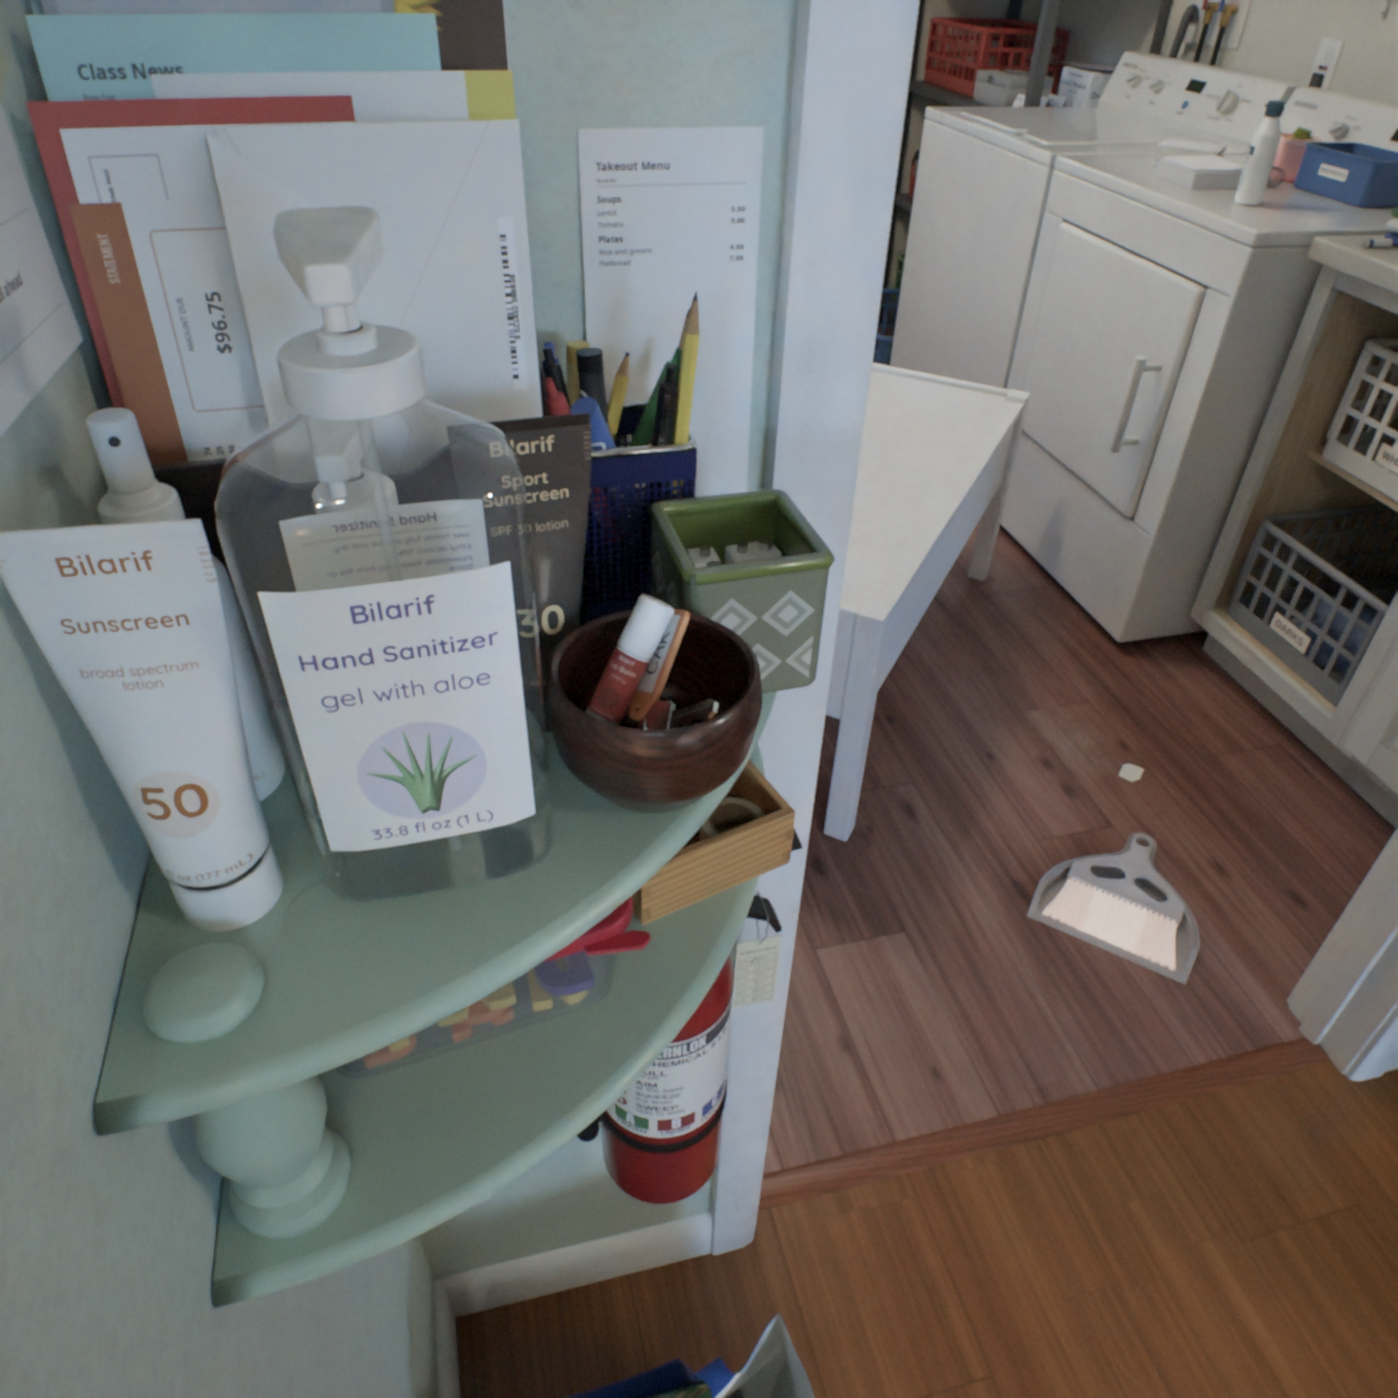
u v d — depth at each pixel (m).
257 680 0.417
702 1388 0.959
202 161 0.381
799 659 0.500
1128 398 2.034
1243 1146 1.375
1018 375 2.537
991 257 2.583
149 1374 0.338
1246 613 2.128
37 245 0.372
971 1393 1.133
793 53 0.479
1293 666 2.022
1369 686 1.812
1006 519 2.686
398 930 0.386
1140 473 2.119
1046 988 1.575
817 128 0.486
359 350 0.288
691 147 0.492
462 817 0.376
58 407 0.378
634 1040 0.509
